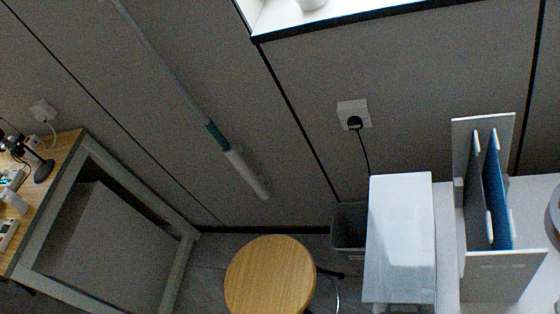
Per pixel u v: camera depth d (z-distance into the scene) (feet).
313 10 2.628
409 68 2.710
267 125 3.620
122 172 4.801
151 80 3.389
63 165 3.931
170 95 3.520
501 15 2.164
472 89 2.728
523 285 1.866
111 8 2.747
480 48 2.411
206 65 3.104
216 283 5.570
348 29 2.545
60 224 4.549
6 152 4.970
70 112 4.118
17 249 3.288
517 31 2.223
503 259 1.613
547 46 2.249
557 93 2.543
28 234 3.425
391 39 2.535
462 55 2.498
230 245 5.926
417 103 2.985
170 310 5.337
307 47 2.752
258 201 5.002
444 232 2.666
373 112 3.183
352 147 3.645
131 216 5.288
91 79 3.535
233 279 3.764
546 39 2.209
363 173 3.979
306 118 3.424
